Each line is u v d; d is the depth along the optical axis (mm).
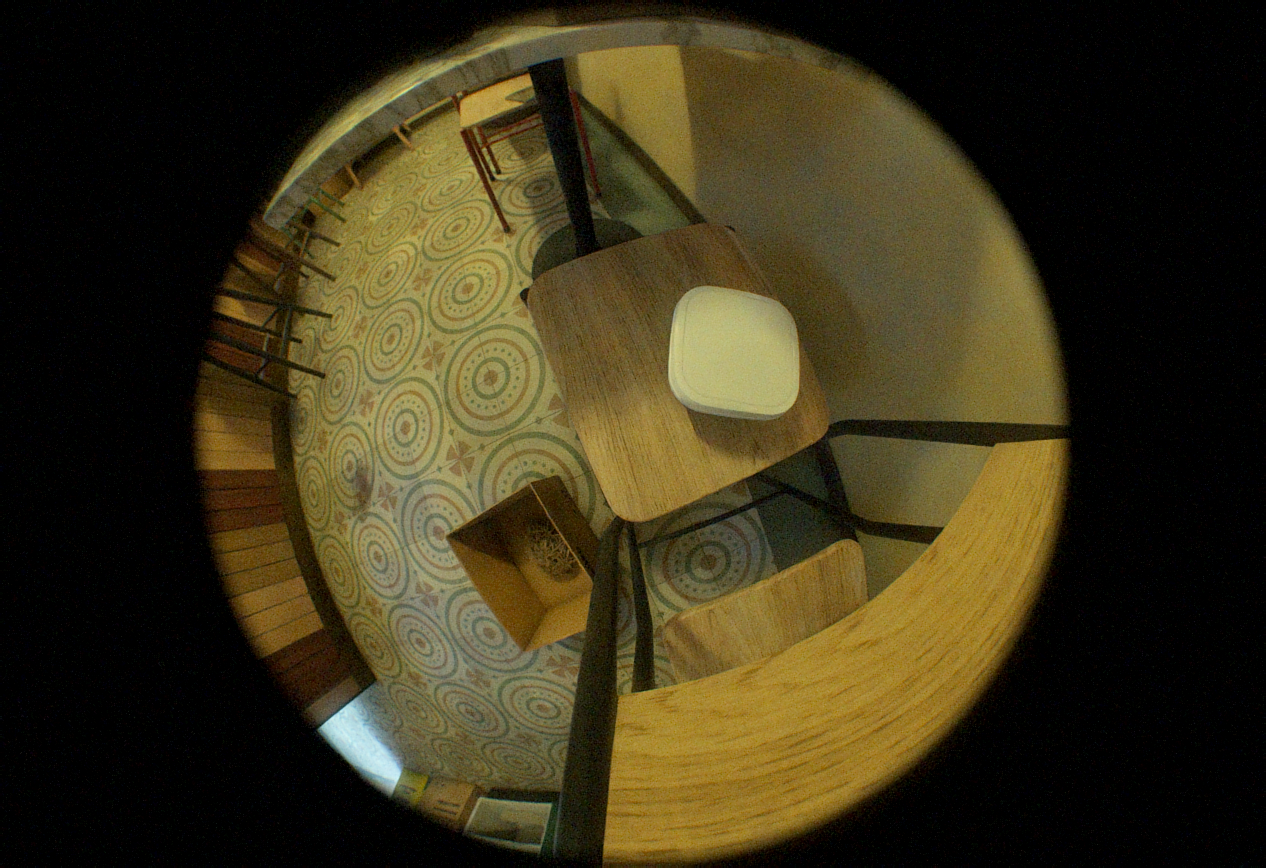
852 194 287
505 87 420
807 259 484
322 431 806
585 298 344
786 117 276
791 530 757
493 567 649
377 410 806
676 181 760
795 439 326
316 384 825
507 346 812
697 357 265
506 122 912
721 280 343
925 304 274
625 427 330
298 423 813
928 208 181
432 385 807
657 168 788
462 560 557
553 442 787
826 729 51
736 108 346
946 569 83
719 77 300
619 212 847
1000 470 91
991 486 91
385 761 636
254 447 572
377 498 781
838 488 702
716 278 344
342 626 716
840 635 95
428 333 823
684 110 471
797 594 310
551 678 727
